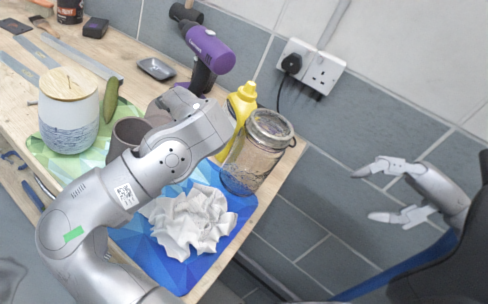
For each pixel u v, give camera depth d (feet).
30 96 2.427
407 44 1.564
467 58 1.362
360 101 1.927
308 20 1.970
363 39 1.747
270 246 3.221
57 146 1.844
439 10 1.375
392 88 1.730
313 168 2.444
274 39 2.237
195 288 1.410
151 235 1.581
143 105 2.493
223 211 1.624
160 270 1.459
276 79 2.379
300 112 2.335
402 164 1.148
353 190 2.226
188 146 0.917
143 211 1.656
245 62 2.533
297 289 3.152
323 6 1.849
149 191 0.920
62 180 1.823
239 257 3.605
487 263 0.327
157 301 0.729
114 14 3.480
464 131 1.503
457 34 1.355
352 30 1.776
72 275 0.868
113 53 3.116
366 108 1.912
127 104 2.458
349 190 2.254
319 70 1.978
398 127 1.791
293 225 2.855
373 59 1.750
